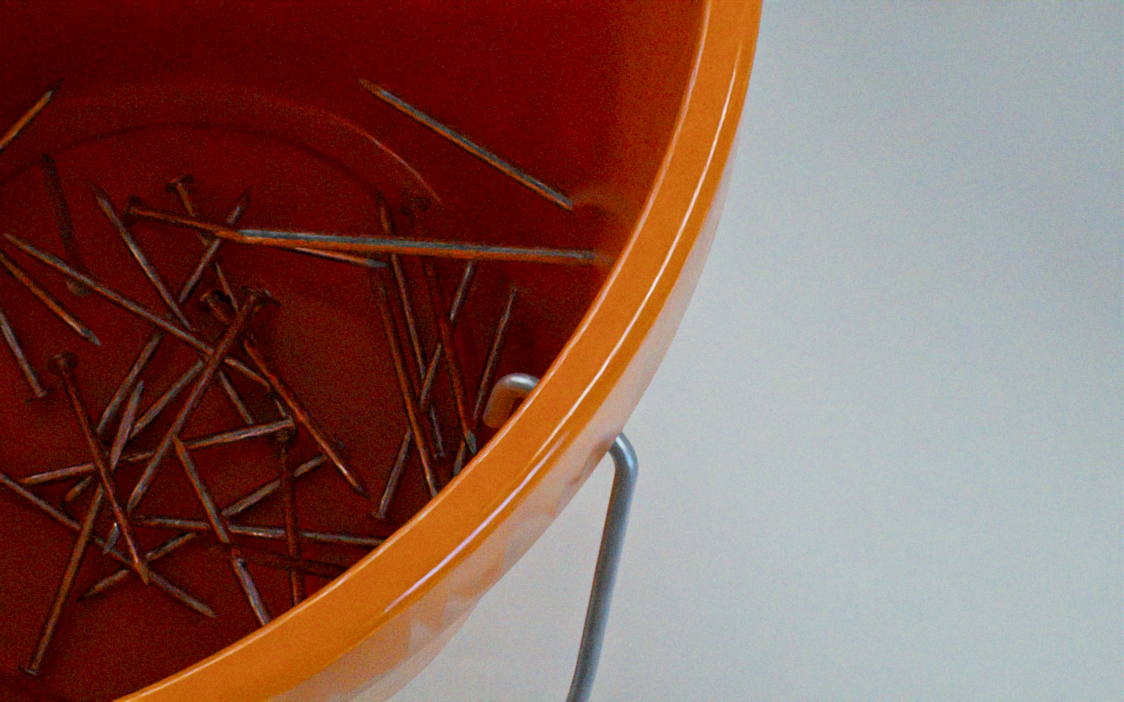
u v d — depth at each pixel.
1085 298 0.587
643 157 0.362
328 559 0.559
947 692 0.557
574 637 0.560
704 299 0.586
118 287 0.580
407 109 0.481
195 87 0.598
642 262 0.296
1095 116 0.601
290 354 0.575
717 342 0.582
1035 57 0.606
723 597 0.563
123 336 0.576
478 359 0.578
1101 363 0.581
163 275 0.581
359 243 0.433
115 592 0.557
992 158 0.598
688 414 0.577
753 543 0.567
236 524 0.554
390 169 0.593
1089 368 0.581
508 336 0.579
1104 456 0.574
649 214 0.298
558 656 0.558
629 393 0.309
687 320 0.584
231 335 0.558
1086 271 0.589
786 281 0.587
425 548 0.284
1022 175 0.596
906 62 0.606
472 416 0.550
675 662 0.558
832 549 0.567
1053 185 0.596
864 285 0.587
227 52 0.585
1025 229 0.592
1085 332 0.584
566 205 0.475
